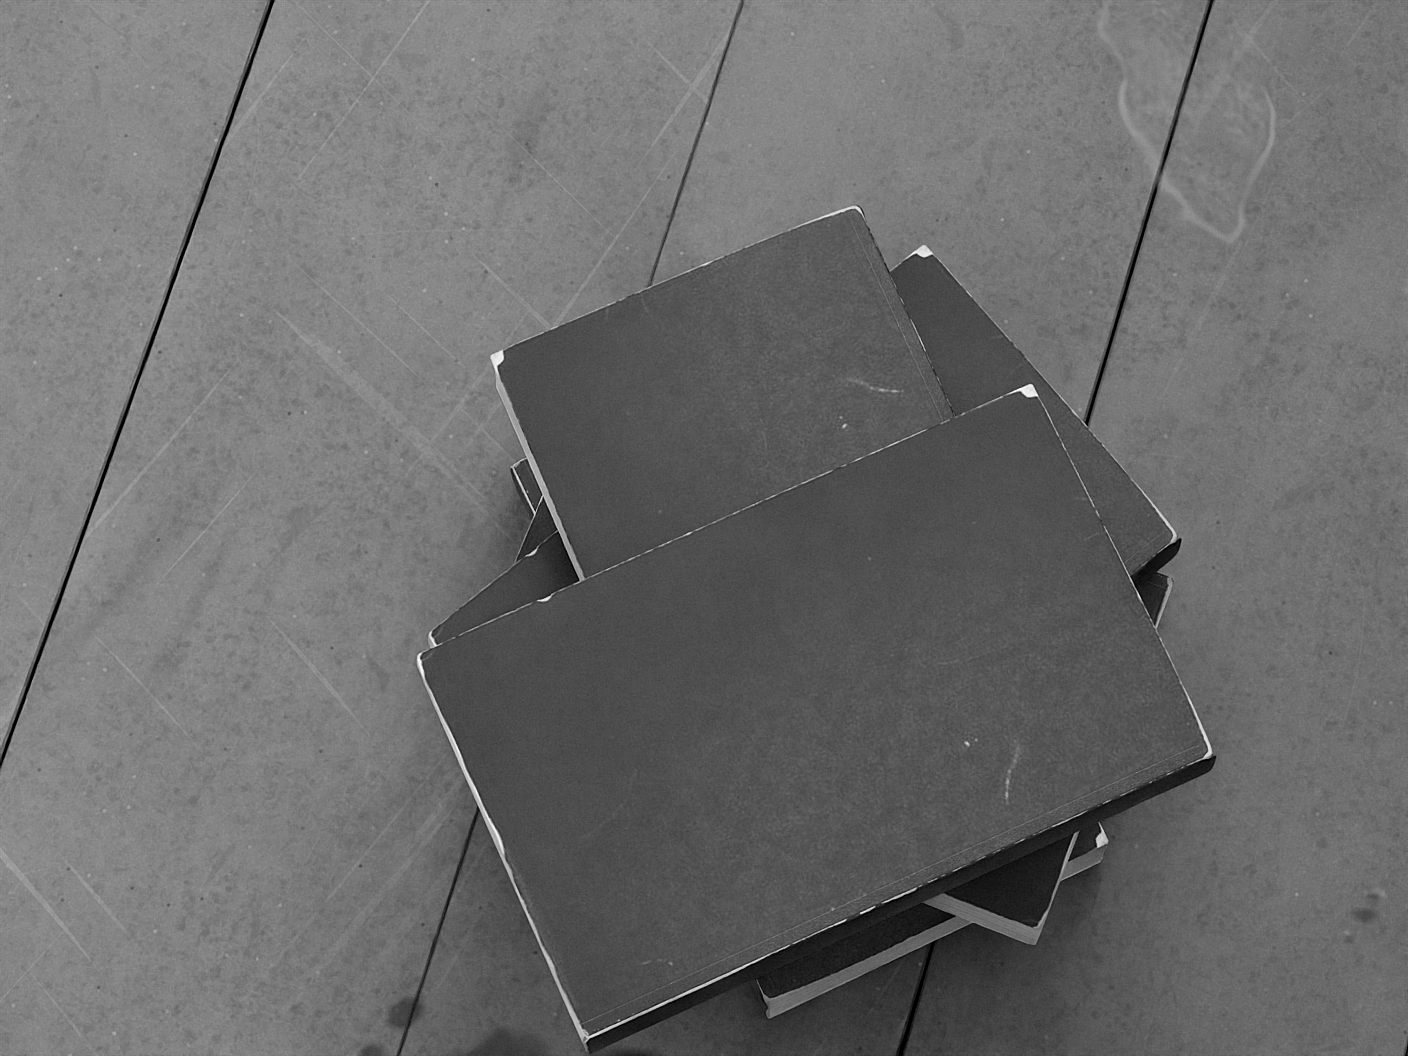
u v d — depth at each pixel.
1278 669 1.199
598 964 1.023
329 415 1.224
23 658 1.206
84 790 1.196
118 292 1.235
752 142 1.244
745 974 1.030
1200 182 1.238
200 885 1.188
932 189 1.239
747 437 1.085
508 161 1.244
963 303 1.121
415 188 1.242
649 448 1.085
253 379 1.227
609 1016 1.019
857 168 1.241
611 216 1.239
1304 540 1.209
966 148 1.242
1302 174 1.238
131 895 1.187
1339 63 1.247
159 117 1.249
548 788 1.035
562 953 1.024
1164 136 1.242
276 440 1.222
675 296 1.096
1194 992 1.175
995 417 1.058
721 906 1.026
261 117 1.249
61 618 1.209
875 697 1.039
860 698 1.039
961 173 1.240
